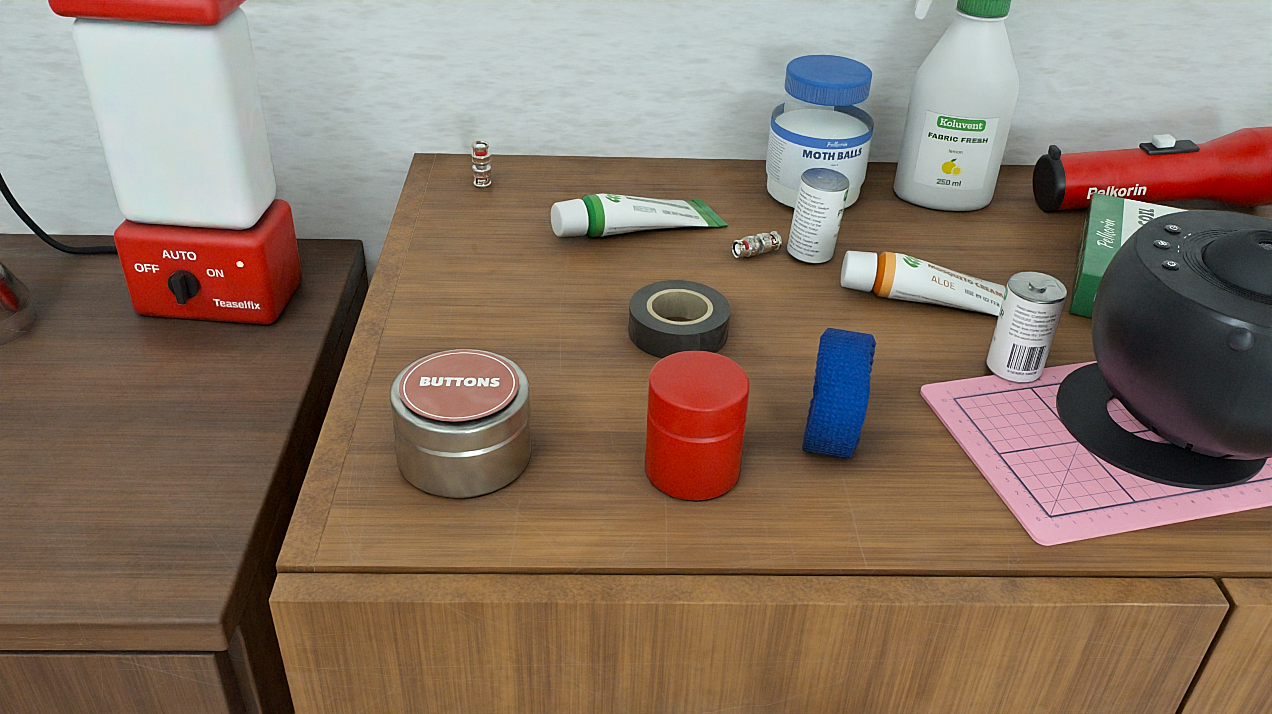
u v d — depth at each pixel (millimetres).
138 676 605
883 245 777
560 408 611
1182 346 514
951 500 559
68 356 770
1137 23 830
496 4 811
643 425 601
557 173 856
